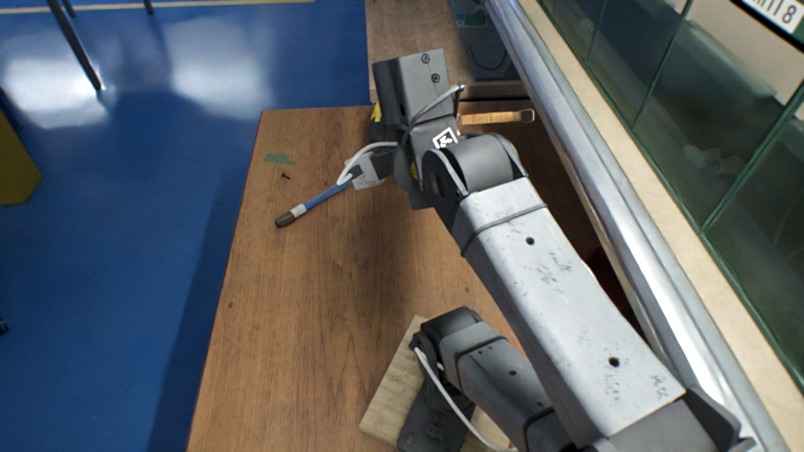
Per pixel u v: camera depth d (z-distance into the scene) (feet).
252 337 2.210
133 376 5.091
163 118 8.457
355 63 9.905
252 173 3.020
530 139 3.303
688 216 1.469
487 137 1.170
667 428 0.841
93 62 9.865
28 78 9.404
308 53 10.191
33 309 5.656
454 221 1.121
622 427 0.786
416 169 1.313
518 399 1.225
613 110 1.894
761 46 1.153
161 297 5.805
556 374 0.887
